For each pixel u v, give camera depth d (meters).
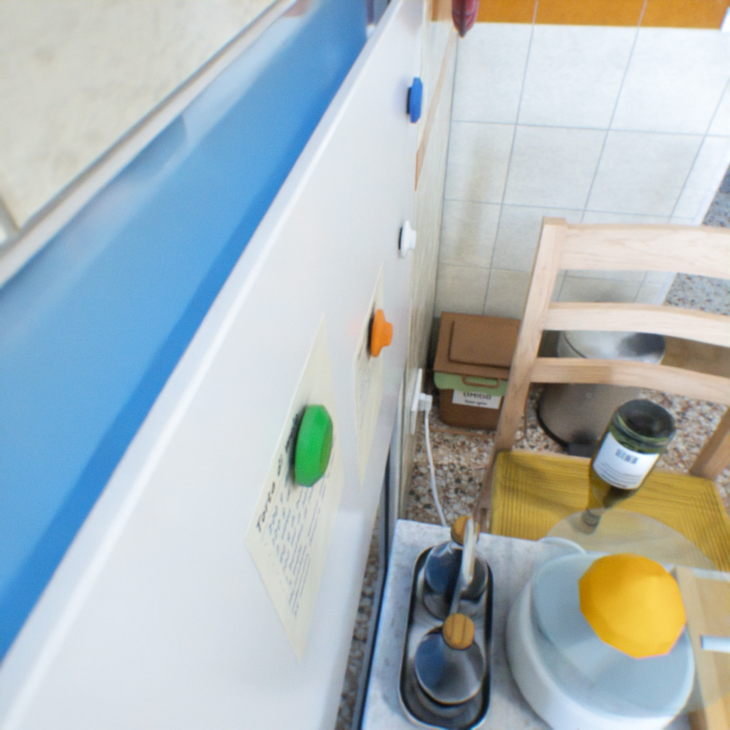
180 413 0.120
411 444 1.312
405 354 0.729
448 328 1.569
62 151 0.081
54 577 0.095
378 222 0.362
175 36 0.107
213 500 0.143
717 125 1.165
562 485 0.998
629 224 0.781
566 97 1.181
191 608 0.138
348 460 0.358
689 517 0.948
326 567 0.325
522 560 0.606
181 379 0.126
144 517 0.109
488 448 1.609
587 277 1.492
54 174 0.080
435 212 1.118
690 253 0.788
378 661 0.539
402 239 0.482
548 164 1.292
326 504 0.298
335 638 0.399
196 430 0.128
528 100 1.200
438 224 1.312
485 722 0.502
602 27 1.080
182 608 0.132
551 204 1.361
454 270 1.557
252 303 0.154
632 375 0.930
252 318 0.155
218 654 0.161
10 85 0.071
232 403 0.148
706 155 1.212
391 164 0.389
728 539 0.920
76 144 0.084
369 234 0.333
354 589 0.479
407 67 0.410
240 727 0.192
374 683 0.526
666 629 0.400
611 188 1.304
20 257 0.086
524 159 1.294
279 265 0.173
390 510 1.110
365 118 0.278
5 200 0.074
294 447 0.213
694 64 1.094
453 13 0.570
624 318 0.866
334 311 0.261
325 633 0.351
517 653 0.499
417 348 1.069
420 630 0.556
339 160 0.234
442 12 0.702
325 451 0.216
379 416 0.509
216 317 0.141
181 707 0.139
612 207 1.337
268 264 0.163
